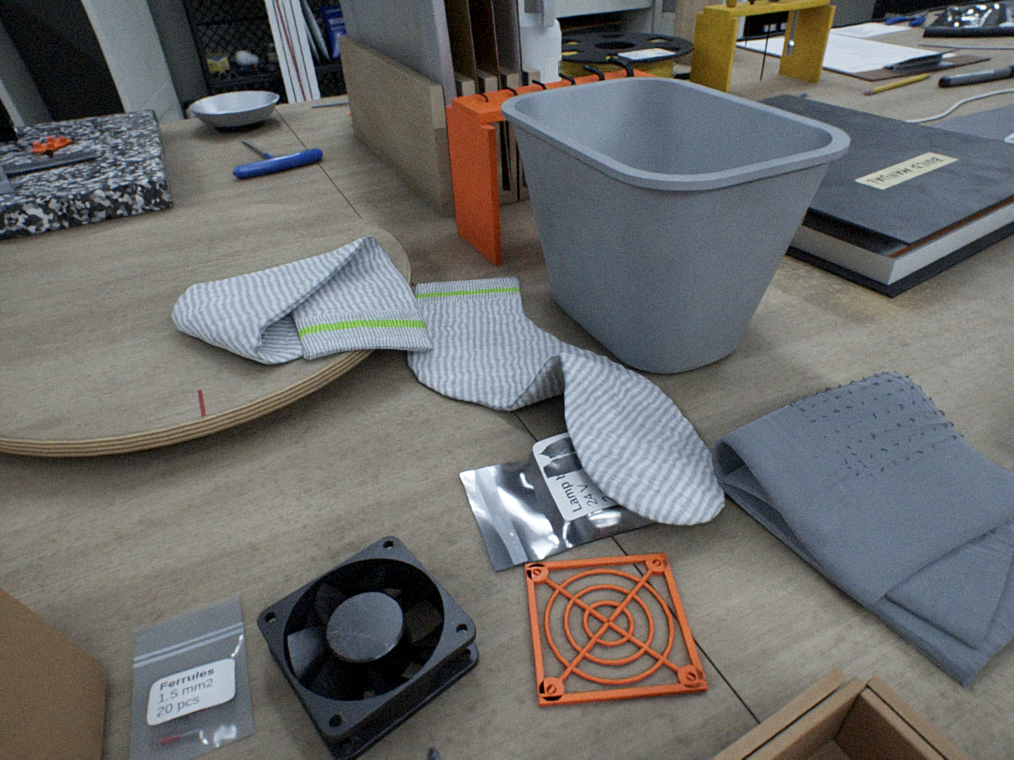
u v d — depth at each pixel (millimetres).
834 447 297
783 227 329
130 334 393
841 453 296
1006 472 300
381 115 669
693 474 294
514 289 465
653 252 315
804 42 924
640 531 291
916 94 863
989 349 392
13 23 2431
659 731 221
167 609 267
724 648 245
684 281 326
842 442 300
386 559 260
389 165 698
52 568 286
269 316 360
